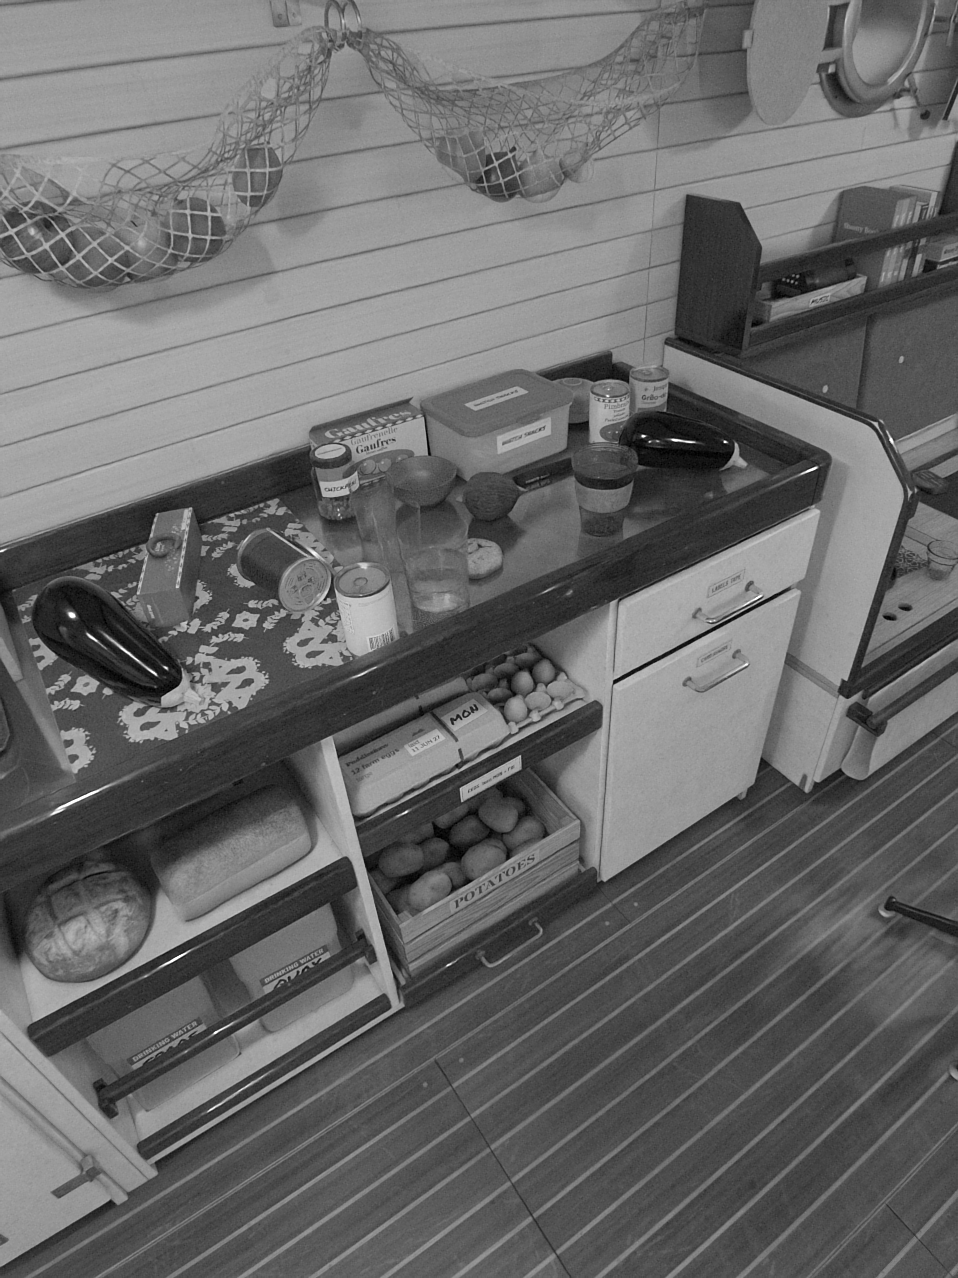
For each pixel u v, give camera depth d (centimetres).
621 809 161.9
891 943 168.0
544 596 113.8
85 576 129.2
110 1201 138.6
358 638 107.2
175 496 135.2
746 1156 139.2
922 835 188.1
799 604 177.5
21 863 88.1
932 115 191.0
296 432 143.1
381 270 136.1
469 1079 152.2
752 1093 147.2
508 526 133.7
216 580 126.2
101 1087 127.8
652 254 166.3
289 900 121.5
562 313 161.6
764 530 155.7
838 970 164.3
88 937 113.0
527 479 143.0
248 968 138.3
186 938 121.0
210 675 108.9
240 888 124.2
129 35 100.7
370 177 127.0
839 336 203.5
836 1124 142.1
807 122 170.6
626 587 123.3
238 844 120.0
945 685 191.6
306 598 117.8
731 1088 148.1
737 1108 145.4
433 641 106.3
